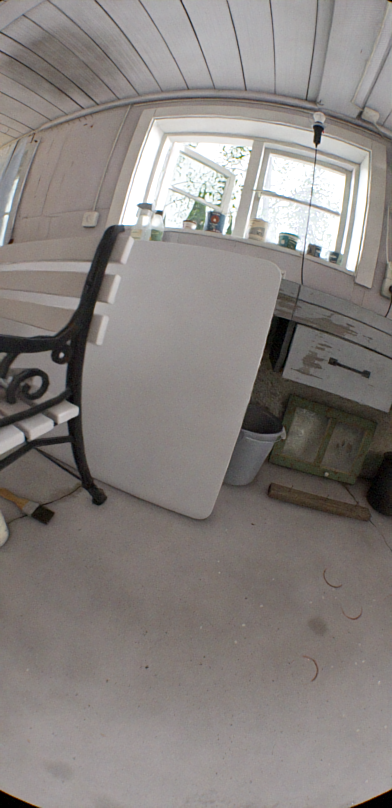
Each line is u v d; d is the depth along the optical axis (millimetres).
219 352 648
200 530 701
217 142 945
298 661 319
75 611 373
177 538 656
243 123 731
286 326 721
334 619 423
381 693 162
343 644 343
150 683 259
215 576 554
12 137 854
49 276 482
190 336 657
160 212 917
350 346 637
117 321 695
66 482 742
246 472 909
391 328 573
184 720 185
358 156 671
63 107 686
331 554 653
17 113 592
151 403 706
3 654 201
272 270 588
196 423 687
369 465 1114
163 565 560
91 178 975
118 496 756
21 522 537
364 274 835
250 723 176
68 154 931
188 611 446
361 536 734
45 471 753
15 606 319
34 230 1153
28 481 684
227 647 364
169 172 1087
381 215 709
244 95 606
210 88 611
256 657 339
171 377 684
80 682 220
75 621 350
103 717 159
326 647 345
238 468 897
